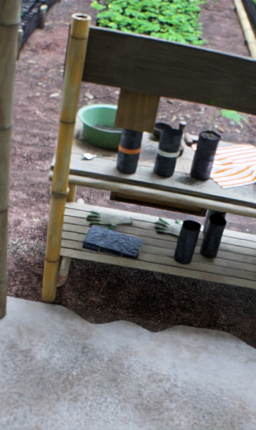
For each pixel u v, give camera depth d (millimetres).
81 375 2369
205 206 2372
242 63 1984
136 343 2561
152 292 2824
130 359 2487
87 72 2012
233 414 2383
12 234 2930
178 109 4449
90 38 1930
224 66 1993
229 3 7579
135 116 2181
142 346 2555
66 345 2469
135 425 2247
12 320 2507
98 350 2486
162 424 2276
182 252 2647
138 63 1991
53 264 2497
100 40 1935
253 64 1985
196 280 2957
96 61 1986
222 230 2667
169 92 2061
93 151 2421
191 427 2294
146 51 1961
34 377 2310
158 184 2333
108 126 2583
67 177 2242
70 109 2044
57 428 2163
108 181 2320
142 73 2015
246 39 6247
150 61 1985
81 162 2337
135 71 2010
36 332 2487
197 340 2651
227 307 2855
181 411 2341
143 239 2771
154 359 2515
